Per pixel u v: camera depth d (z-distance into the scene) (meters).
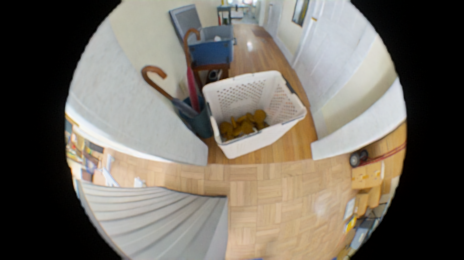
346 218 0.480
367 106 0.311
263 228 0.657
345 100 0.548
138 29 0.155
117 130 0.132
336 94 0.650
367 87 0.272
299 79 1.292
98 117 0.073
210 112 0.447
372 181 0.325
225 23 1.975
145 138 0.229
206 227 0.262
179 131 0.441
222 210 0.434
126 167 0.819
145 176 0.809
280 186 0.806
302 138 0.965
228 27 0.758
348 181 0.725
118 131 0.135
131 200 0.253
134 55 0.212
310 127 1.009
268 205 0.746
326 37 0.506
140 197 0.349
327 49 0.581
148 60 0.307
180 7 0.306
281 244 0.554
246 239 0.613
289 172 0.849
